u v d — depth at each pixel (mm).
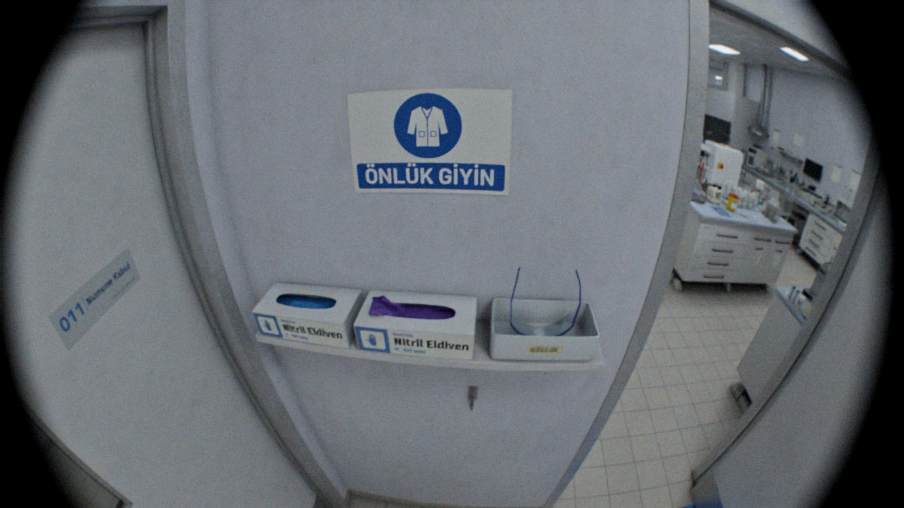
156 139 516
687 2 402
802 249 3865
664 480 1455
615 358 842
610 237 678
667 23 438
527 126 592
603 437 1815
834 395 569
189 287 689
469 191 667
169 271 617
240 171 694
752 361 1702
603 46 492
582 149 598
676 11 419
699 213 2617
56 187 291
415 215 707
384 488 1429
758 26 402
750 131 5207
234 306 779
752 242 2608
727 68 5733
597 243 689
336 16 513
